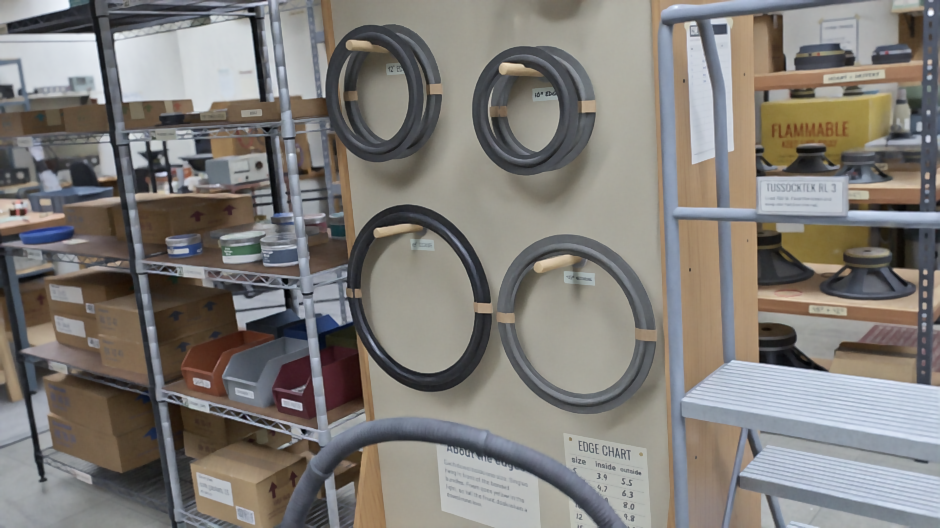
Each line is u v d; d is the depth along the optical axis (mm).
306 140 7046
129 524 2918
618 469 1846
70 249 2883
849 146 4639
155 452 3134
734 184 1899
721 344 1891
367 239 2101
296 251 2280
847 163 2948
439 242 2028
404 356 2174
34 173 7772
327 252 2441
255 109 2179
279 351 2632
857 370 2993
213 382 2531
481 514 2119
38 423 3963
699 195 1756
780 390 1568
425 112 1928
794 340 3349
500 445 1084
